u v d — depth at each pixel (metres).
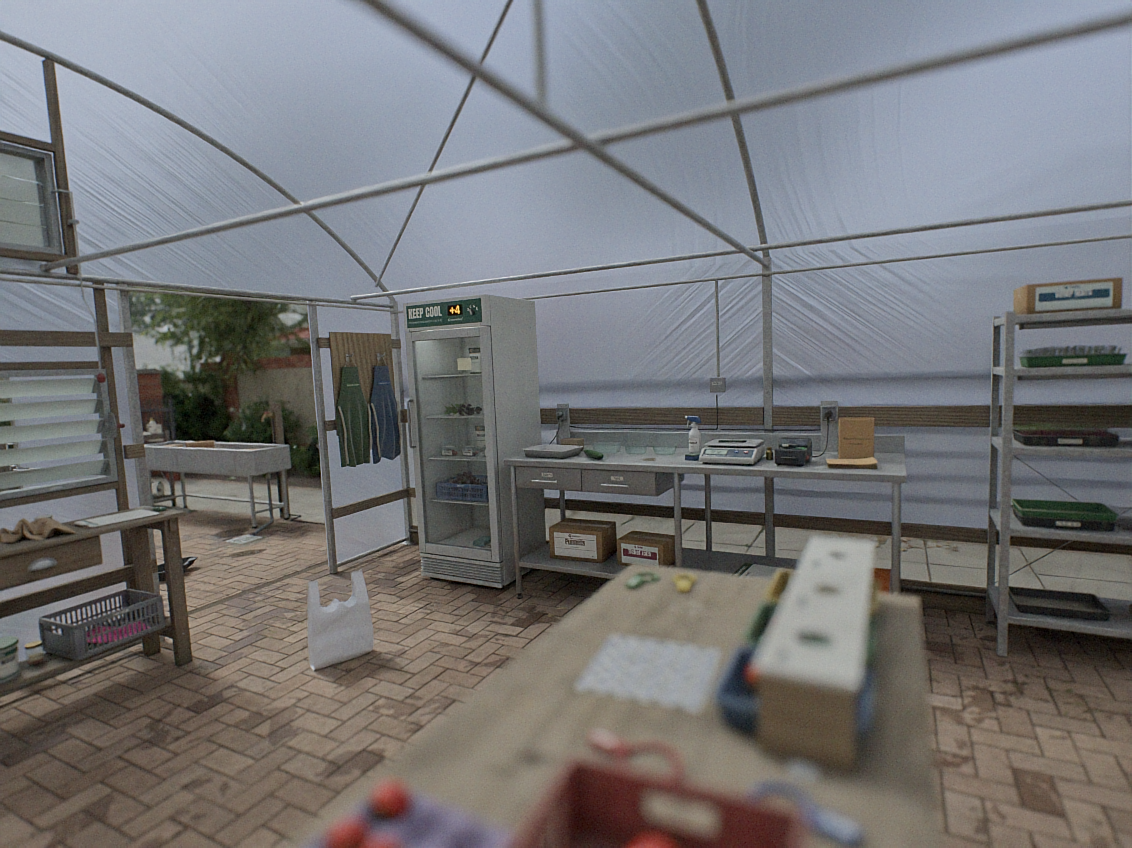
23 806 2.174
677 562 3.402
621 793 0.803
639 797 0.793
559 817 0.788
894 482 2.843
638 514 4.254
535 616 3.639
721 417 3.918
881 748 1.005
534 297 4.454
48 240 3.106
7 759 2.455
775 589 1.594
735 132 3.051
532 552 4.093
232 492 8.078
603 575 3.634
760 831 0.732
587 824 0.826
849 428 3.220
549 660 1.354
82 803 2.177
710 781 0.943
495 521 4.006
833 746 0.947
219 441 11.101
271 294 4.114
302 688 2.916
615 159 1.677
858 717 1.086
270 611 3.894
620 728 1.090
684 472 3.308
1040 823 1.899
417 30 0.987
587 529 3.851
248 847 1.940
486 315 3.880
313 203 2.123
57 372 3.057
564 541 3.896
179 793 2.209
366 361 4.778
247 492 8.027
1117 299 2.678
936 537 3.428
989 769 2.153
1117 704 2.506
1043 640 3.075
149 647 3.326
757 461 3.353
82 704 2.854
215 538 5.760
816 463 3.213
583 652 1.385
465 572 4.182
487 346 3.897
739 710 1.053
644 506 4.227
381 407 4.859
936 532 3.426
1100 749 2.233
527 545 4.331
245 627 3.660
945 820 1.933
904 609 1.542
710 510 3.933
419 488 4.280
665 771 0.971
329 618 3.100
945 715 2.482
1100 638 3.073
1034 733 2.344
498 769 0.993
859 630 1.099
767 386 3.781
